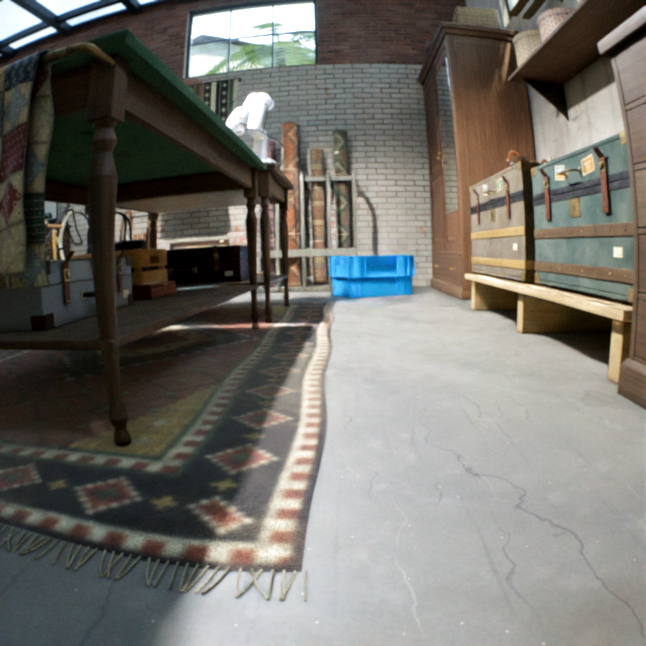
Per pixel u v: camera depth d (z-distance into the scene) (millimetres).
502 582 392
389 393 1078
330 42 3993
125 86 691
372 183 4205
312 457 741
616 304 1039
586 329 1728
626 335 979
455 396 1028
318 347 1619
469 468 668
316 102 4105
